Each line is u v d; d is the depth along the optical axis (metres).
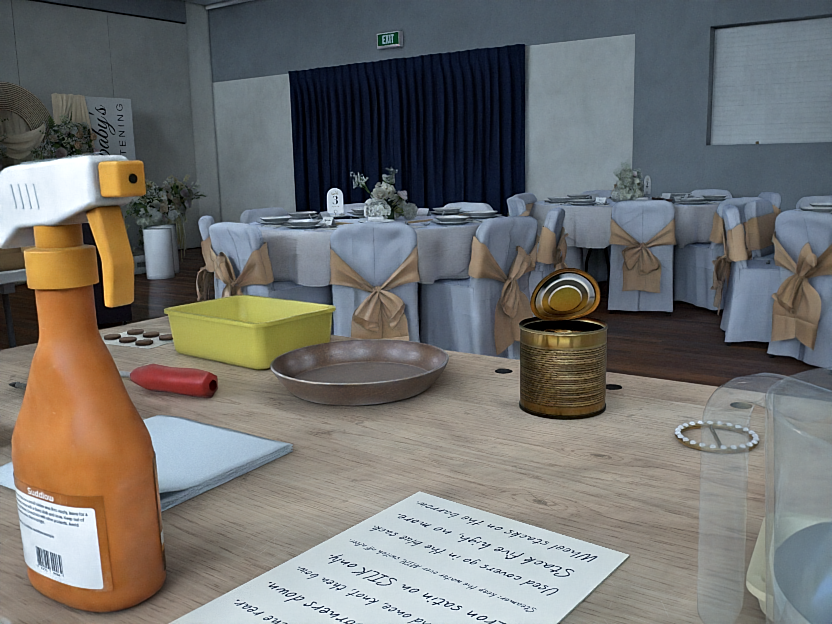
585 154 8.022
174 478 0.541
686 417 0.669
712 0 6.990
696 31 7.113
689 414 0.676
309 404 0.732
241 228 3.979
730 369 4.052
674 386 0.761
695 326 5.109
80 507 0.376
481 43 8.477
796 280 3.988
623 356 4.376
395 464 0.580
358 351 0.864
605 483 0.536
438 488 0.535
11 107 7.917
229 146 10.951
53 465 0.378
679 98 7.301
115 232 0.362
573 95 7.988
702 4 7.044
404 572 0.423
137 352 0.957
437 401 0.732
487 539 0.458
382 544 0.455
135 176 0.351
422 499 0.515
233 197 11.076
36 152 8.176
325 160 9.942
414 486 0.539
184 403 0.743
